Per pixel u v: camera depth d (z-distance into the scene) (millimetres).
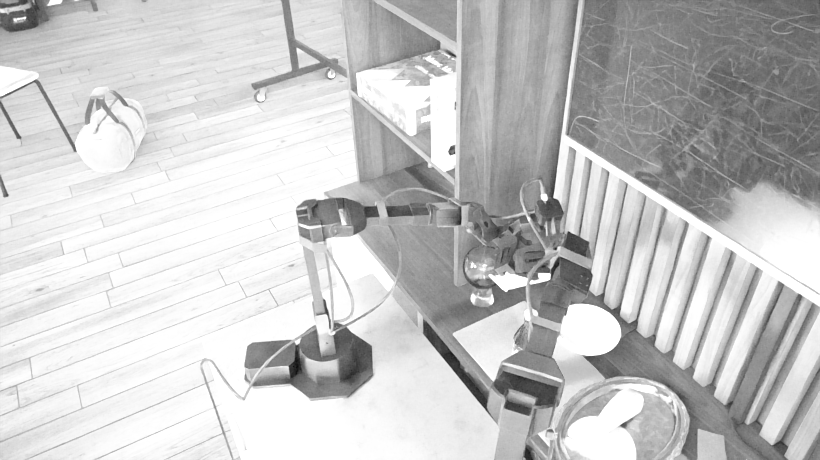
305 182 3209
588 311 1645
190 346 2378
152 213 3041
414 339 1606
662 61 1177
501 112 1500
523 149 1604
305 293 2580
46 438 2089
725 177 1141
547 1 1396
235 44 4636
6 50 4661
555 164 1696
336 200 1329
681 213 1256
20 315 2534
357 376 1509
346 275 2250
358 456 1355
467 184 1570
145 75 4263
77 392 2230
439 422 1414
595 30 1297
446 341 1623
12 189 3238
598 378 1503
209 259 2765
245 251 2800
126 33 4862
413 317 1790
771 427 1342
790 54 968
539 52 1461
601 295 1722
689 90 1147
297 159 3382
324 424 1419
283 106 3860
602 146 1391
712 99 1111
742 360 1350
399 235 1950
